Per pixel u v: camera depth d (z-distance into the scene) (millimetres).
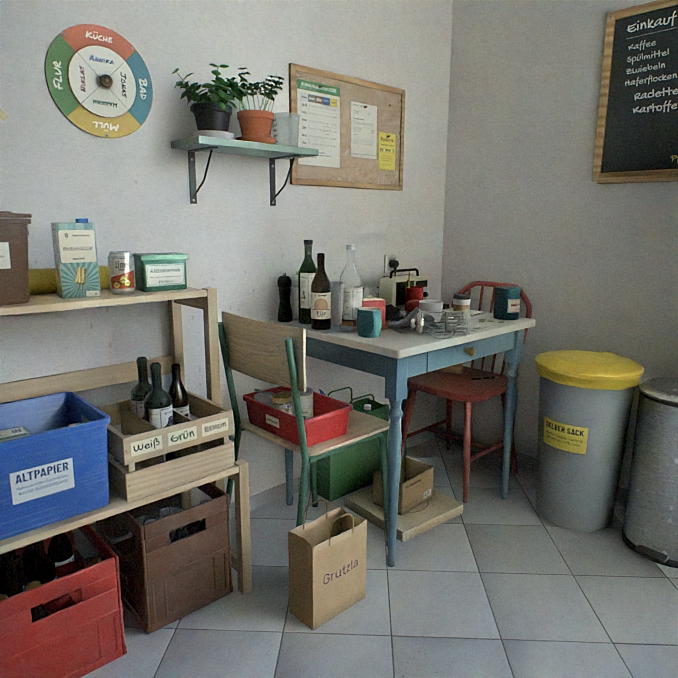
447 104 2648
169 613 1581
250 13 1890
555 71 2265
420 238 2665
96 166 1634
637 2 2018
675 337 2074
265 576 1810
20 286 1339
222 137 1708
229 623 1598
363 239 2411
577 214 2277
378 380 2617
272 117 1826
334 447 1710
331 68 2155
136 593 1571
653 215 2073
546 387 2074
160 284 1597
